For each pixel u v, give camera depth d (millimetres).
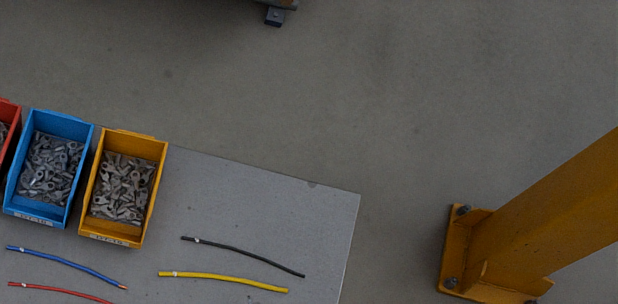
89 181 1235
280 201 1304
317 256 1280
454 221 2168
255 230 1292
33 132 1339
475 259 2088
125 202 1291
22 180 1311
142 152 1298
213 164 1322
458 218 2147
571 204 1698
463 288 2110
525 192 1919
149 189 1298
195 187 1312
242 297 1264
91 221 1294
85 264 1279
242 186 1312
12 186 1281
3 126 1325
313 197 1306
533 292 2106
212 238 1289
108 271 1276
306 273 1273
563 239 1807
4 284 1272
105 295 1266
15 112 1291
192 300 1263
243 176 1316
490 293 2127
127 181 1298
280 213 1299
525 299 2122
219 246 1282
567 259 1888
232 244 1286
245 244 1286
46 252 1285
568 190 1726
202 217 1298
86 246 1287
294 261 1278
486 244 2048
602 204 1632
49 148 1320
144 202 1291
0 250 1287
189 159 1324
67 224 1297
